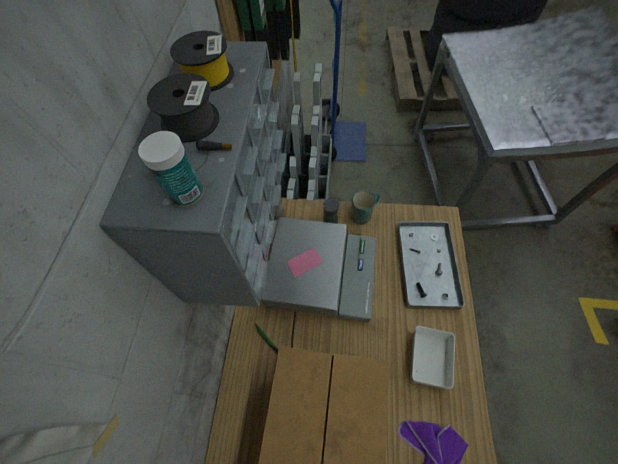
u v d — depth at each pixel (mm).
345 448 719
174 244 454
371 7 3545
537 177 2245
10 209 317
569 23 1888
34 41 342
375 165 2490
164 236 436
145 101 516
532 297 1963
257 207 611
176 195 411
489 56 1811
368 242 1107
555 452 1610
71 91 375
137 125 500
